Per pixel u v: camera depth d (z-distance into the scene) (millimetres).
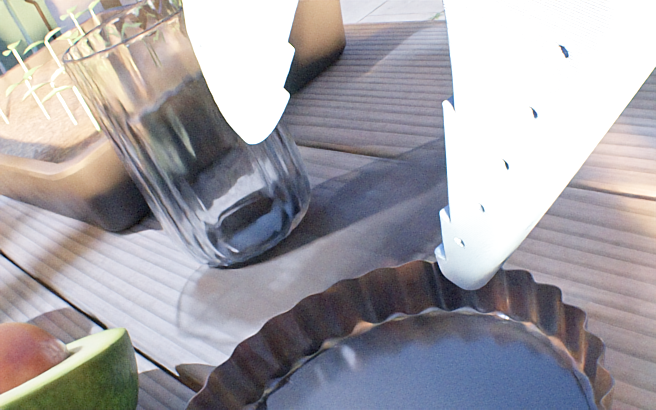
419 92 370
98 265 357
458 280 109
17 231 440
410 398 207
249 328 265
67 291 350
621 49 59
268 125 140
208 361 261
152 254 344
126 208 363
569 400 184
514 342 208
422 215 280
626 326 198
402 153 324
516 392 193
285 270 286
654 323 194
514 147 79
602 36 58
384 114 365
